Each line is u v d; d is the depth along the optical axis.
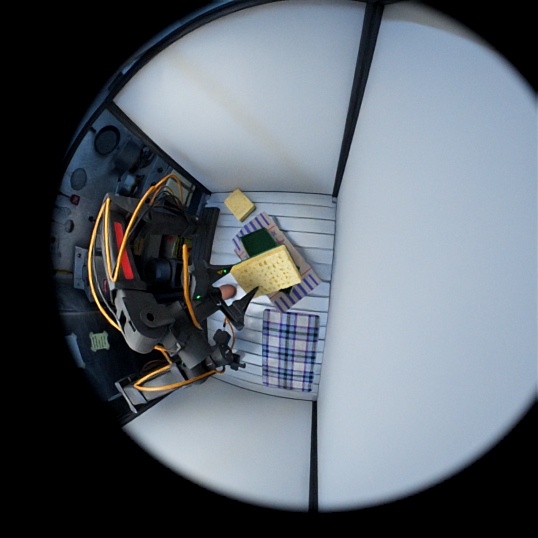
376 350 0.102
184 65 0.073
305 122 0.272
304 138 0.323
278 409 0.380
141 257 0.856
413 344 0.061
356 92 0.172
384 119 0.111
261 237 0.433
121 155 0.404
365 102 0.170
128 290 0.104
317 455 0.167
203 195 1.280
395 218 0.104
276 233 0.488
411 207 0.082
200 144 0.304
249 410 0.338
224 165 0.421
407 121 0.073
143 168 0.616
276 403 0.414
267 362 0.489
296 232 0.592
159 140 0.232
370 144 0.164
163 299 0.913
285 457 0.154
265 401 0.413
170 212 0.891
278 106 0.226
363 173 0.201
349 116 0.229
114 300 0.087
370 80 0.130
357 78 0.144
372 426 0.060
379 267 0.128
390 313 0.095
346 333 0.212
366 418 0.073
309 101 0.215
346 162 0.378
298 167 0.446
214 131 0.270
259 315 0.527
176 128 0.219
